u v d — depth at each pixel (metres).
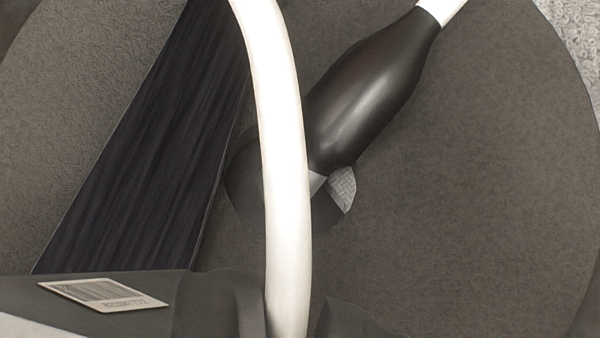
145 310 0.182
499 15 0.283
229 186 0.286
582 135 0.275
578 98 0.278
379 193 0.275
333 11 0.284
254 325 0.192
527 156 0.273
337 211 0.285
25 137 0.271
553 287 0.265
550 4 0.299
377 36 0.271
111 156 0.262
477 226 0.269
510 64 0.280
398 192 0.275
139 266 0.255
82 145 0.271
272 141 0.213
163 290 0.195
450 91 0.279
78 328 0.166
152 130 0.264
